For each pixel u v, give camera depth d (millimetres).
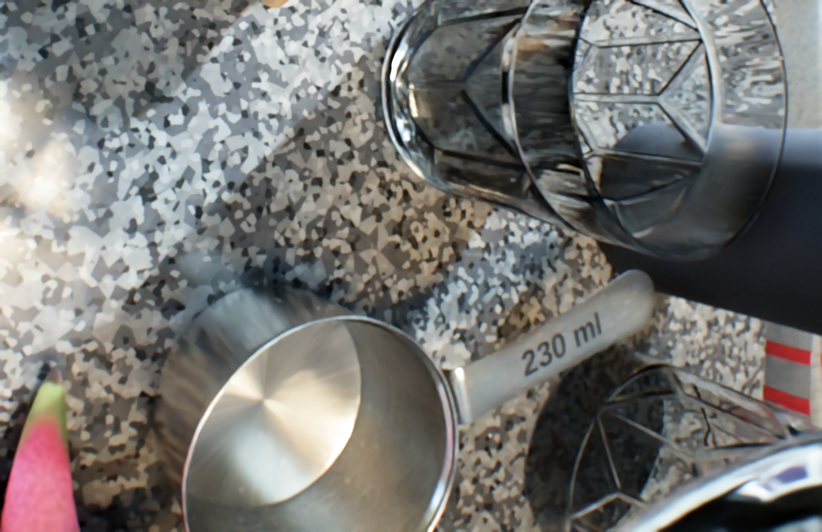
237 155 239
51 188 215
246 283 236
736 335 326
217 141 237
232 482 225
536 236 284
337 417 241
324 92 254
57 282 213
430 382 207
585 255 293
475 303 270
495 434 268
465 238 271
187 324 227
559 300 285
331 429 240
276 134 245
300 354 239
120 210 222
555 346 220
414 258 261
